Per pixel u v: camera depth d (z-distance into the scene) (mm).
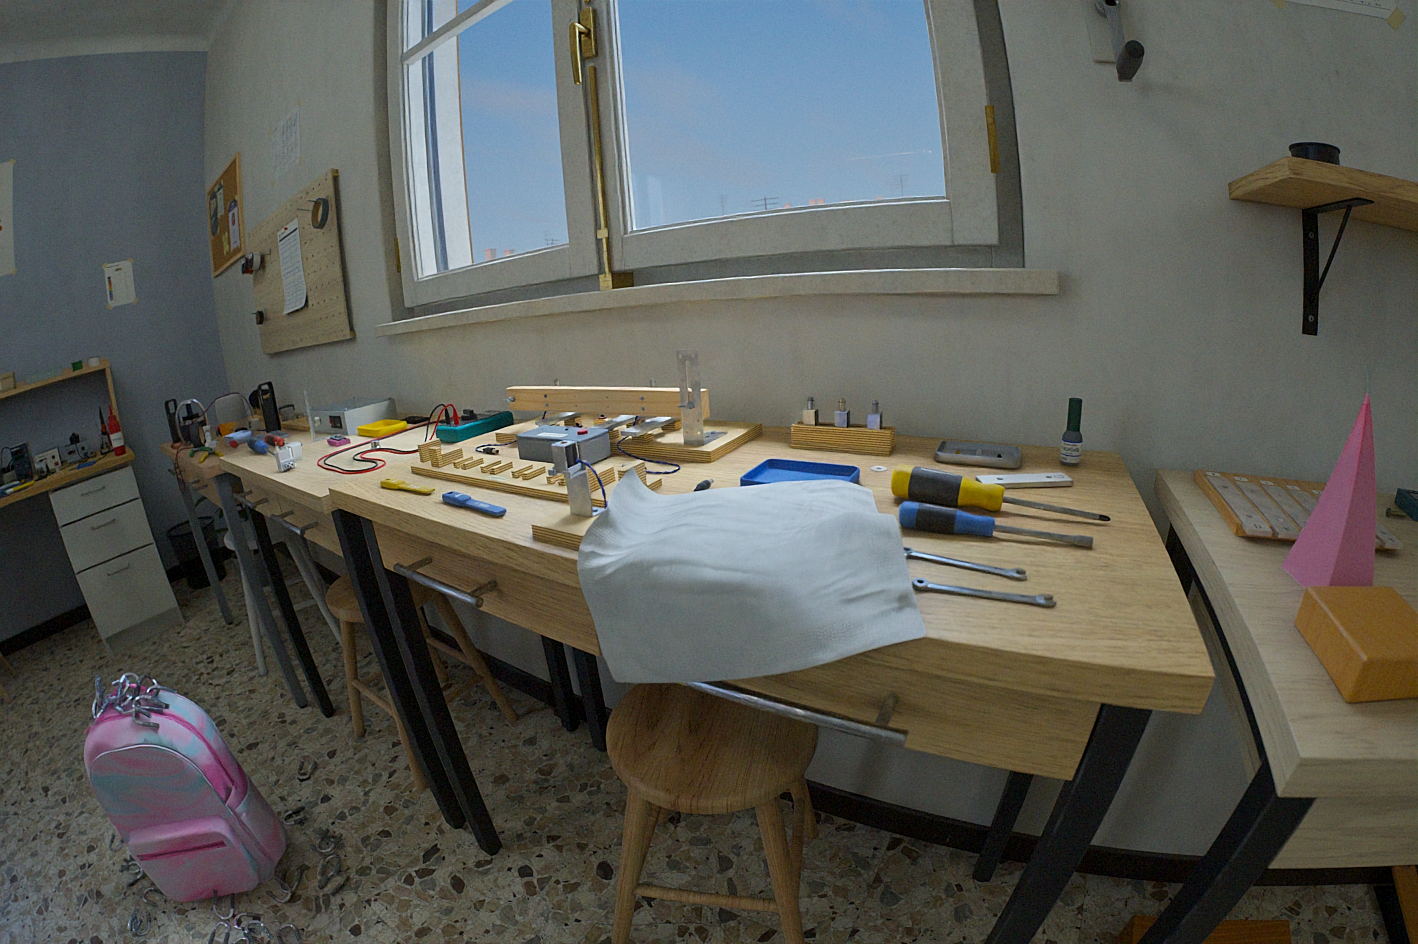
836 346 774
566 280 1095
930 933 712
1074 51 484
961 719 346
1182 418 544
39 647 1469
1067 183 548
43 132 1268
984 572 375
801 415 833
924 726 364
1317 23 268
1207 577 334
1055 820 328
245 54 1592
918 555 406
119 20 1294
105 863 686
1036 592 339
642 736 715
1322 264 382
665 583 412
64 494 1345
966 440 694
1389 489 371
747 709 753
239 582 2181
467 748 1261
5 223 1230
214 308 2278
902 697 367
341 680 1519
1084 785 303
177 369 2152
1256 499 380
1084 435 622
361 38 1149
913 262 749
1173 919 226
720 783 623
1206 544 351
